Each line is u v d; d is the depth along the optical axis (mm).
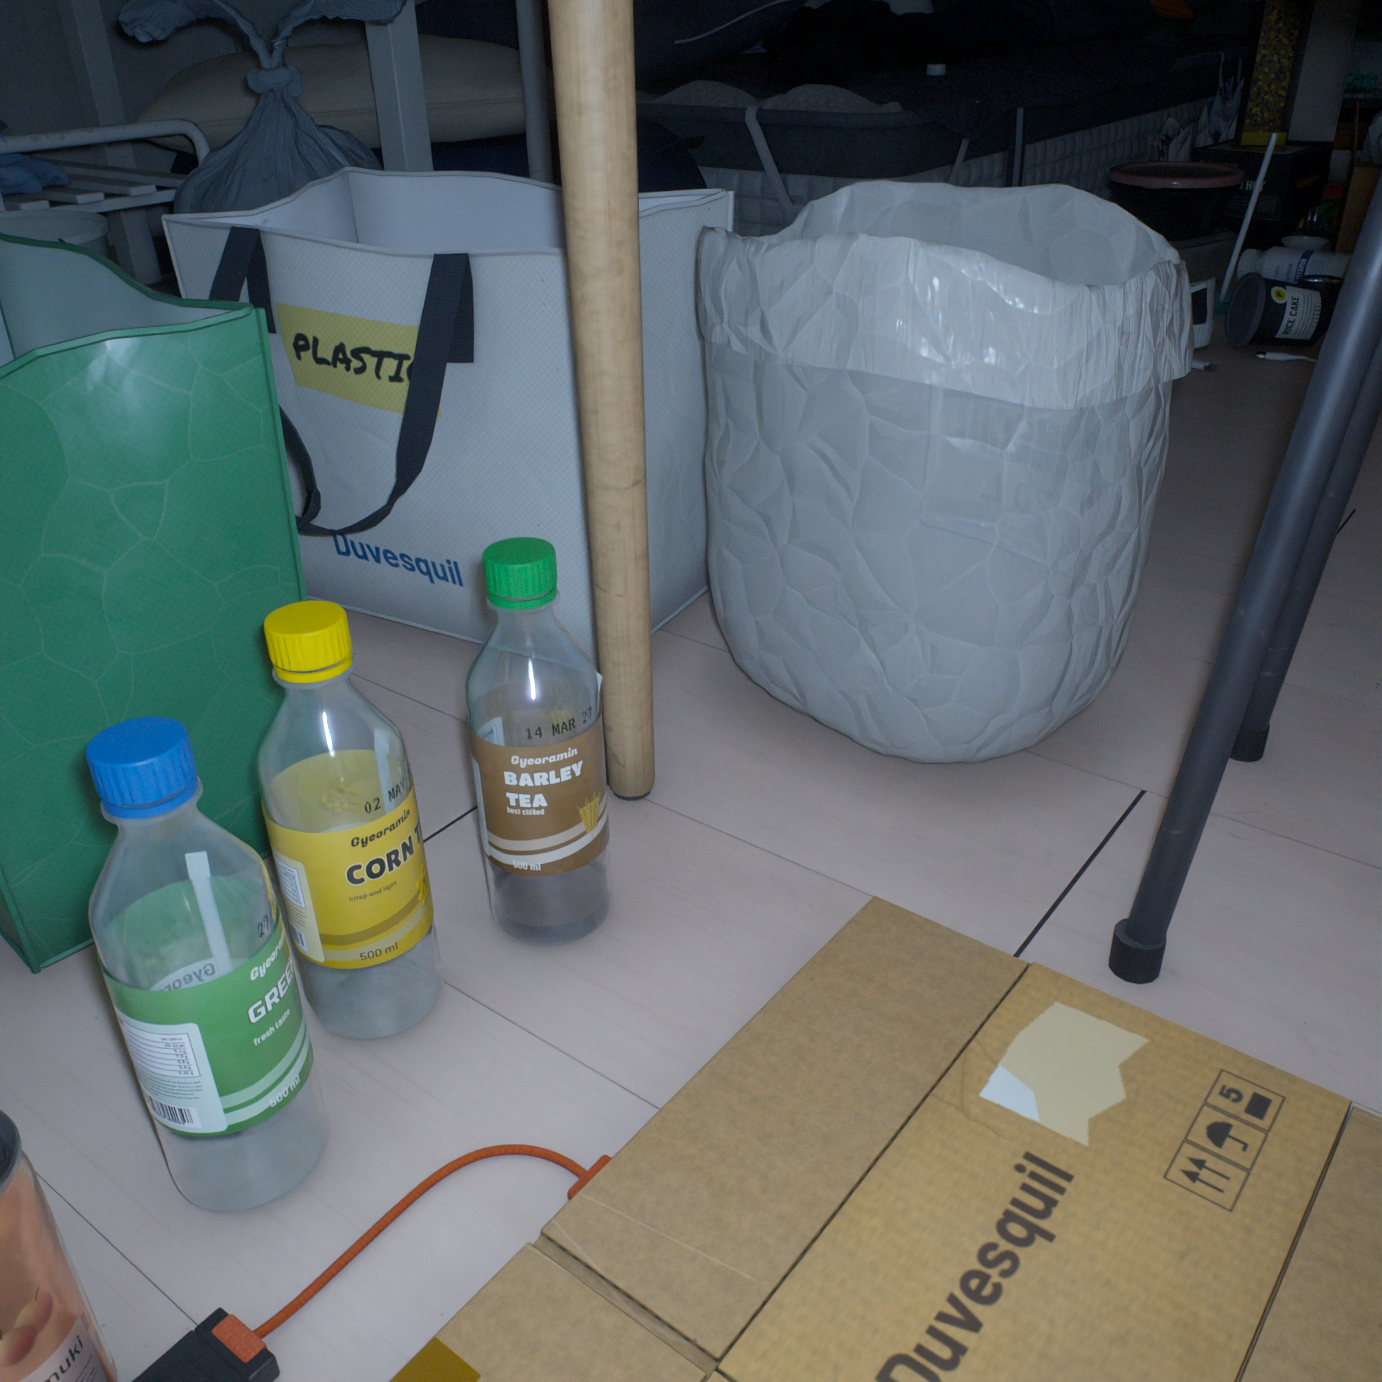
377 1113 559
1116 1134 503
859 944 604
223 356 597
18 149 1267
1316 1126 504
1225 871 695
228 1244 503
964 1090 524
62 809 614
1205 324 1596
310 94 1663
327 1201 519
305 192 979
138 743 432
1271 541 515
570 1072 578
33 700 588
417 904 575
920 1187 484
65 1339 405
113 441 583
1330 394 483
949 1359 424
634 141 586
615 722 736
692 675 900
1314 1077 566
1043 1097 520
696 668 909
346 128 1691
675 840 730
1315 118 2038
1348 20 1960
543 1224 508
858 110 1830
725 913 672
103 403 577
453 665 920
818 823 741
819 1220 472
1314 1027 592
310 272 840
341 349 855
